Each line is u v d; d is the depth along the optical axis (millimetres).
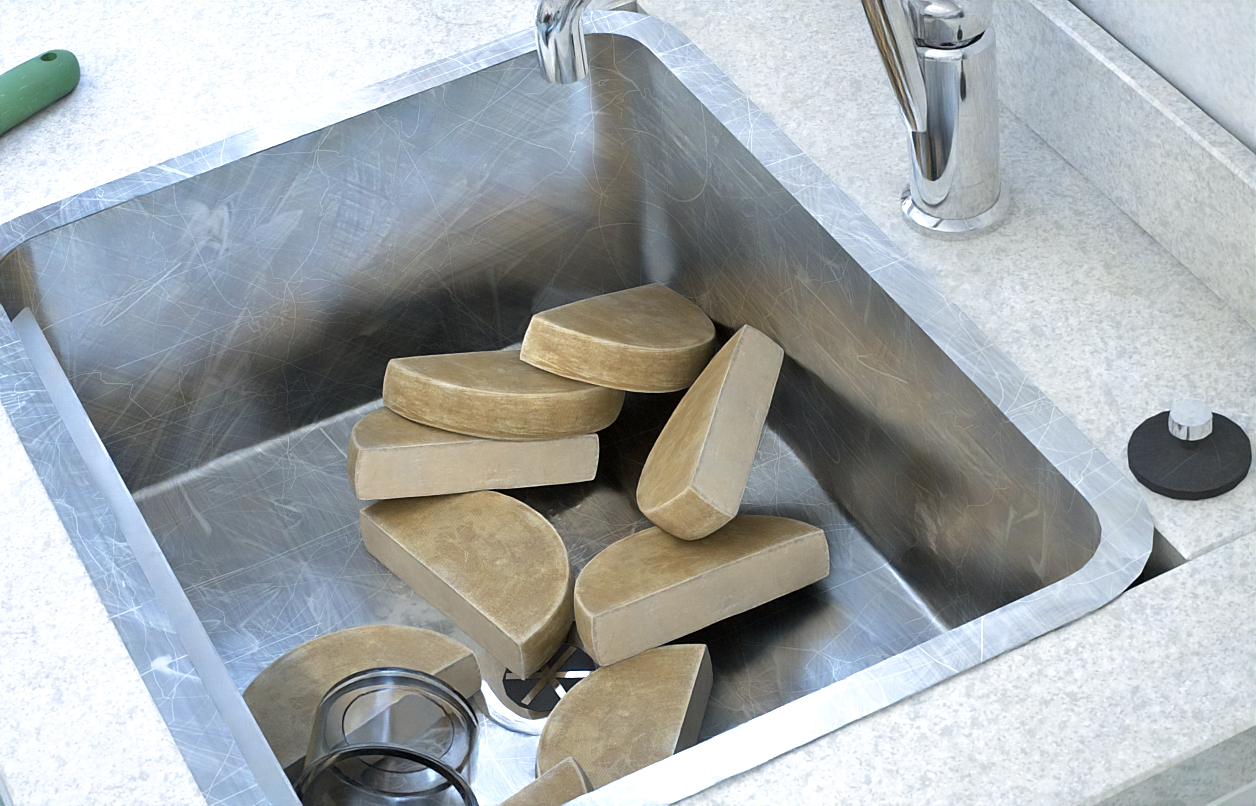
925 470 1364
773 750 1107
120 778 1134
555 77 1198
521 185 1554
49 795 1131
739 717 1382
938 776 1089
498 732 1391
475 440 1477
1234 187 1235
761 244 1457
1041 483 1242
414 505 1482
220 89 1509
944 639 1142
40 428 1306
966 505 1333
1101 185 1352
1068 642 1135
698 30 1501
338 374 1570
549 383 1492
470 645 1439
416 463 1465
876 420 1400
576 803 1097
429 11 1544
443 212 1540
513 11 1535
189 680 1170
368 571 1489
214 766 1132
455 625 1451
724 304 1546
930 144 1313
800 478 1508
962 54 1278
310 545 1509
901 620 1420
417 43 1521
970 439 1298
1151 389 1245
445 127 1508
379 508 1482
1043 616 1146
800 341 1458
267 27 1551
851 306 1373
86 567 1230
